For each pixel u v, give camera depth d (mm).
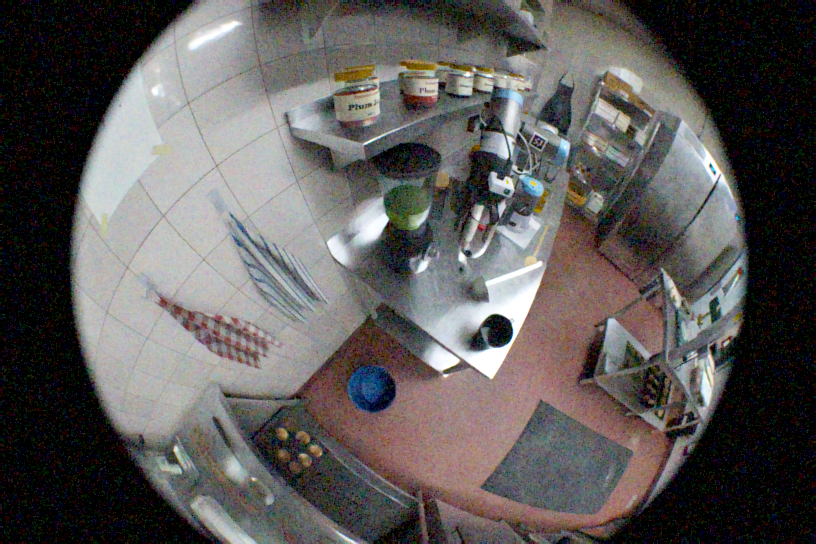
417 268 636
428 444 1014
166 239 214
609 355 1026
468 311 601
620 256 1615
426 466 921
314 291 662
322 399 1160
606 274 1699
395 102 380
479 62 649
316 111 354
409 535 418
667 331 459
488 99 460
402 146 399
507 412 1103
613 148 1273
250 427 760
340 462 766
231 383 536
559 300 1558
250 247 389
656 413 547
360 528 480
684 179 504
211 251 331
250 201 368
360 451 973
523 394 1163
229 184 302
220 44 90
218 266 364
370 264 689
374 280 657
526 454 890
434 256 616
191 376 350
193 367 356
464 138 1016
